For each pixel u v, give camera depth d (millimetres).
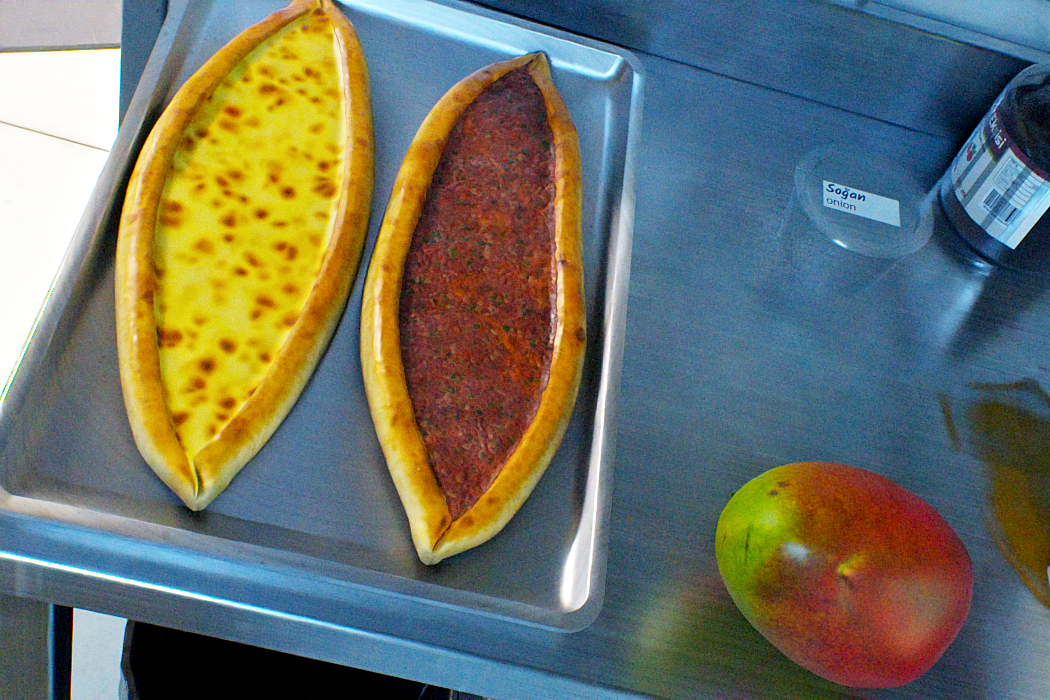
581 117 918
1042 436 860
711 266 873
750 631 724
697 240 884
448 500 696
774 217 915
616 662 693
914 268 921
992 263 944
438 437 716
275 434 714
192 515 676
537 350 767
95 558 653
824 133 979
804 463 679
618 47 941
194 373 701
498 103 877
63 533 657
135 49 1054
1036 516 821
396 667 689
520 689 692
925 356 876
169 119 787
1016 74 960
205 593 658
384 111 873
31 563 647
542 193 841
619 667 691
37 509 637
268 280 747
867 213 866
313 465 709
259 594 664
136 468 683
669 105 954
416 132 870
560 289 791
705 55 975
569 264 803
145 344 696
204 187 771
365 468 716
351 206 784
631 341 819
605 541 706
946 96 980
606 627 703
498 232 811
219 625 674
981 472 831
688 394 807
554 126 872
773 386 828
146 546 663
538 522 725
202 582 660
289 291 747
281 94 830
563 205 829
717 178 923
